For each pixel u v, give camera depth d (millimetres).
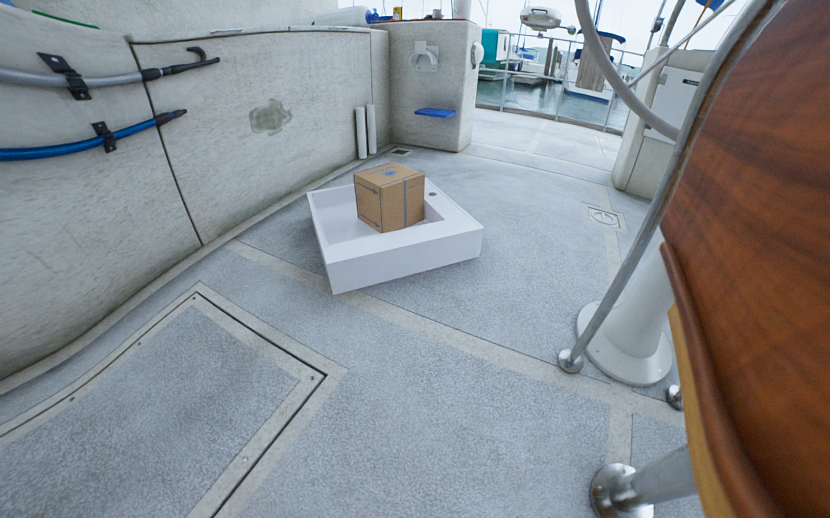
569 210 1273
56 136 507
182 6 986
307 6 1602
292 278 892
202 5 1056
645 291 566
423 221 1082
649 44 2056
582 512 400
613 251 1027
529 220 1186
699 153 210
